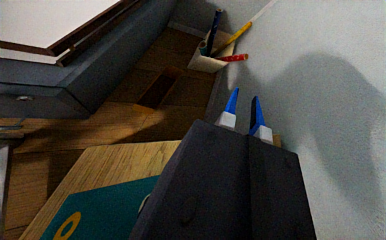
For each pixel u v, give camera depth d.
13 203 0.445
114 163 0.203
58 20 0.305
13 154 0.486
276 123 0.448
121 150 0.213
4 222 0.389
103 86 0.538
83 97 0.426
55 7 0.314
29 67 0.292
